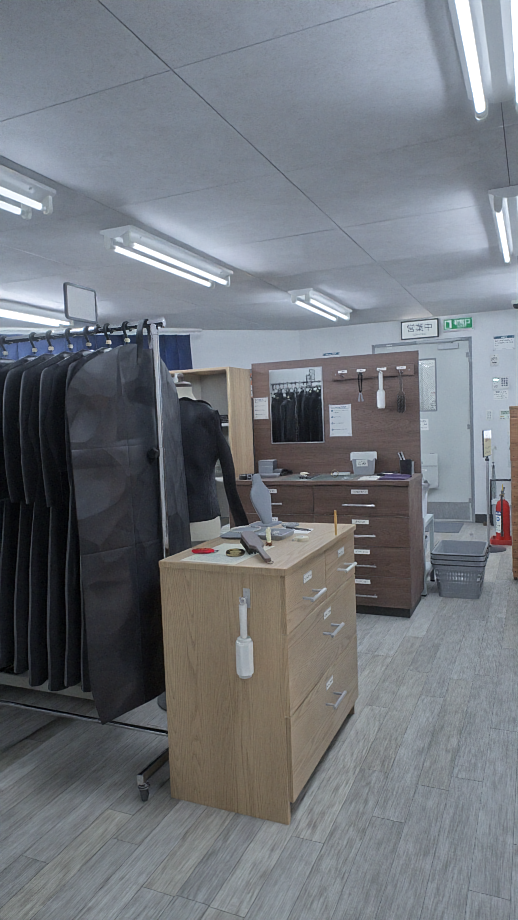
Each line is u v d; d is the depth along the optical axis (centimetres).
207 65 198.8
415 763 231.7
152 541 223.7
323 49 192.6
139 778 211.2
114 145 252.7
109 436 210.0
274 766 199.8
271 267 464.9
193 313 646.3
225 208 332.5
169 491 235.4
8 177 272.6
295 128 244.2
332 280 517.2
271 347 791.6
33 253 402.9
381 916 161.5
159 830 199.3
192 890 173.2
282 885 173.7
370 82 212.8
